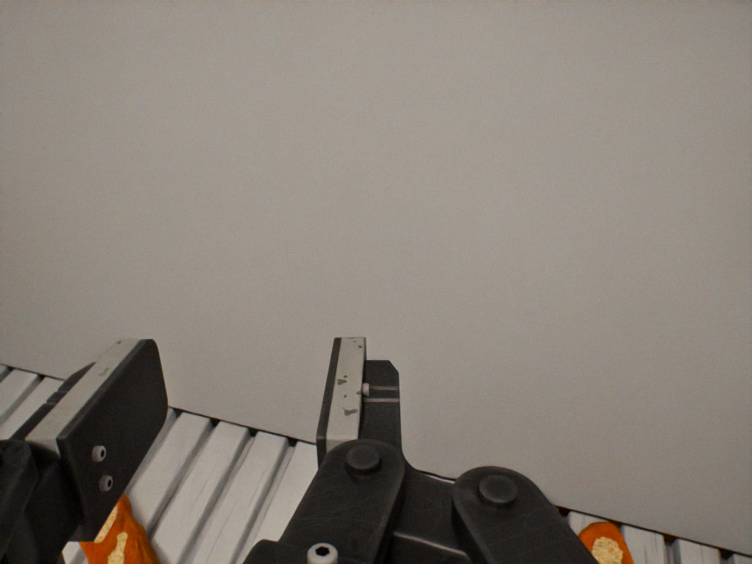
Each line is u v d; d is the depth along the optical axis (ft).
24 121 1.009
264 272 1.087
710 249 0.785
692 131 0.689
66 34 0.862
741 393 0.939
